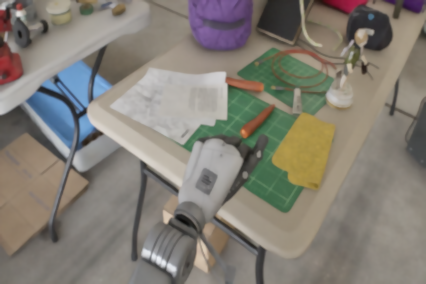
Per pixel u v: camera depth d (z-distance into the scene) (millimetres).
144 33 2982
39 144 2044
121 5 1495
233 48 1321
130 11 1526
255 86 1148
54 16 1395
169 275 615
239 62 1284
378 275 1588
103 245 1657
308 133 1025
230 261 1618
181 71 1237
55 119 2089
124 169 1972
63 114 2100
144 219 1757
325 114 1099
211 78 1188
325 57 1318
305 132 1029
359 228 1754
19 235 1643
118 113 1078
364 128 1073
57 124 2065
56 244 1653
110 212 1780
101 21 1460
